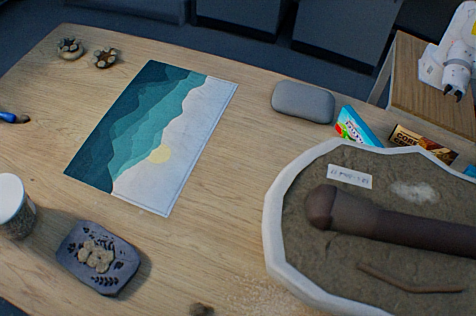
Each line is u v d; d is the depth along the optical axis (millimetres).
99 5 2533
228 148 779
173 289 587
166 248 632
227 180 729
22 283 558
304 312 575
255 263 627
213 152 770
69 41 945
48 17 2485
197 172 736
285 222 538
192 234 653
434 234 502
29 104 825
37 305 538
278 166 759
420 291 469
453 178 611
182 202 692
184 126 807
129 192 695
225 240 651
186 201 694
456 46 768
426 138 764
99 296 565
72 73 901
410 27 2382
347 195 535
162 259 619
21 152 733
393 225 511
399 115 887
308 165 606
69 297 556
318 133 823
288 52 2309
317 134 821
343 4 1881
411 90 952
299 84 860
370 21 1894
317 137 815
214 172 739
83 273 570
